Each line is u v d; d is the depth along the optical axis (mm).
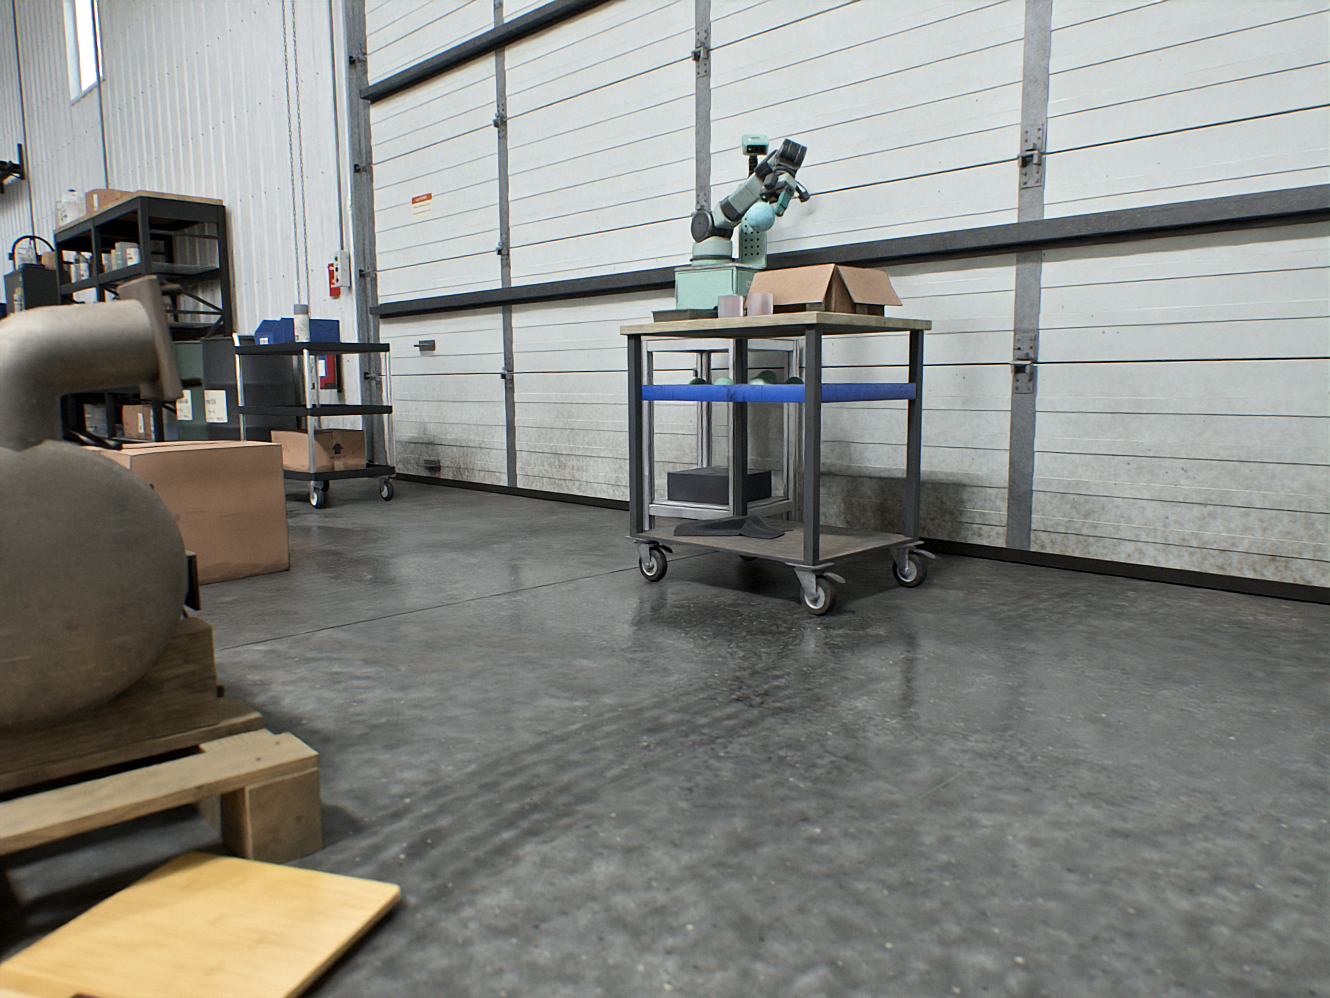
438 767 1448
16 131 11734
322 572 2945
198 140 7602
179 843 1213
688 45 3746
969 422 3056
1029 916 1033
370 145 5546
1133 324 2671
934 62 3021
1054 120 2772
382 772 1431
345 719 1657
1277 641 2089
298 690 1816
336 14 5840
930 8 3014
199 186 7679
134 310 1158
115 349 1134
